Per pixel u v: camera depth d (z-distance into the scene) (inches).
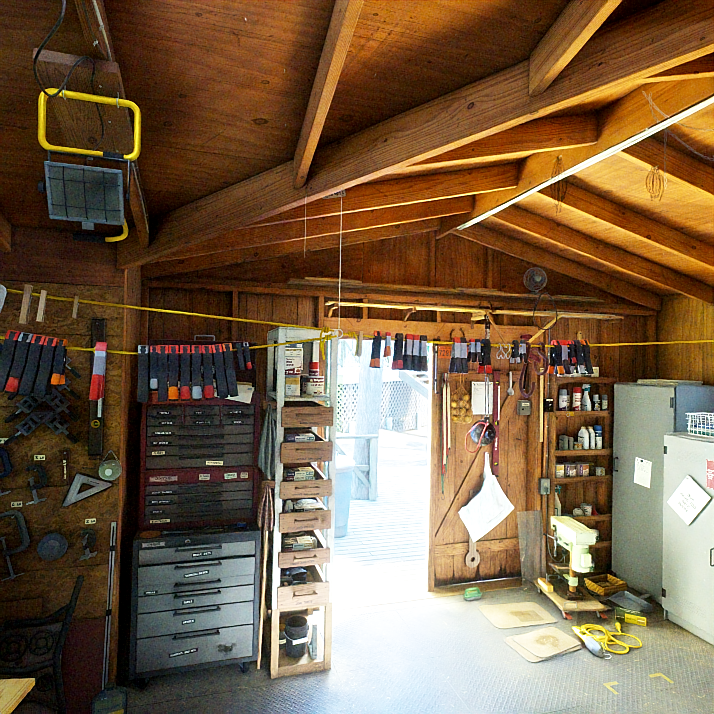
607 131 89.62
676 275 154.46
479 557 162.14
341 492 200.19
